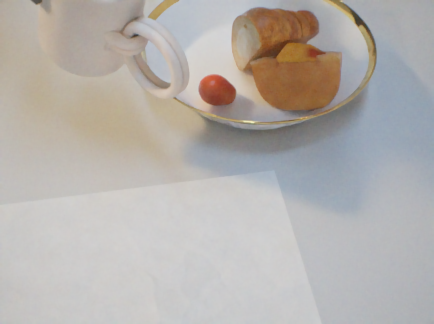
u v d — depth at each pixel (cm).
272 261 39.5
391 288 38.0
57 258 39.6
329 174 45.7
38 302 37.0
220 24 60.4
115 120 50.5
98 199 43.6
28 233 41.1
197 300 37.2
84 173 45.6
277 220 42.2
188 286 38.0
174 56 32.9
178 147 47.9
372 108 51.9
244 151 47.6
